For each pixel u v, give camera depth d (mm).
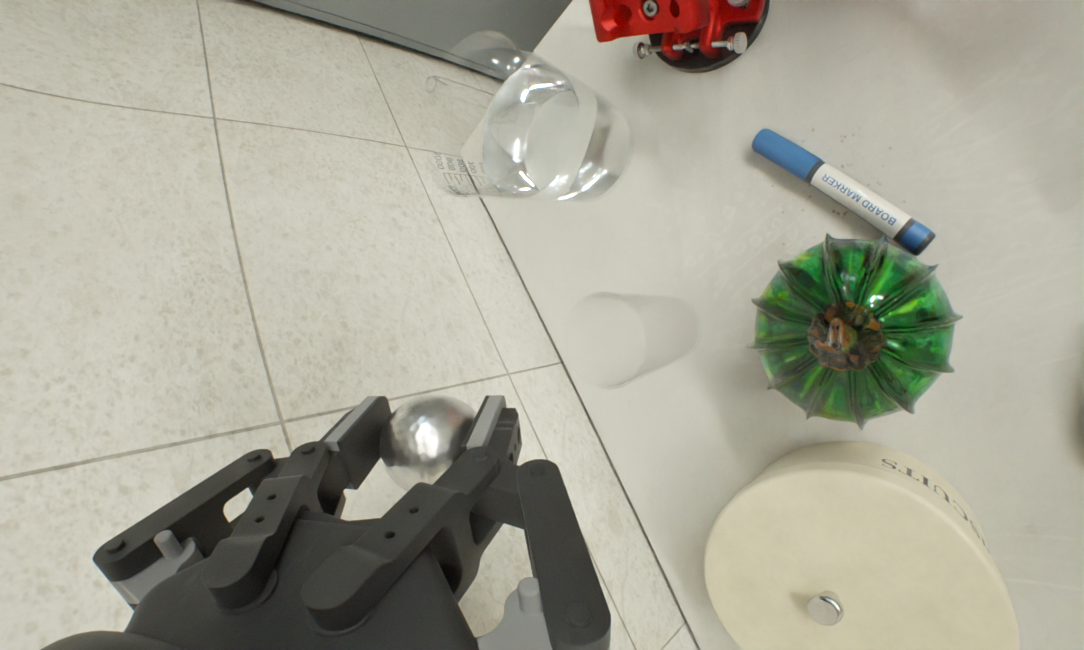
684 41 291
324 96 441
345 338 329
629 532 407
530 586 85
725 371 326
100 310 231
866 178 239
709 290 326
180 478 222
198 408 245
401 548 91
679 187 330
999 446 205
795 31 248
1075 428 183
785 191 276
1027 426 195
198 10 388
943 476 227
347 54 503
